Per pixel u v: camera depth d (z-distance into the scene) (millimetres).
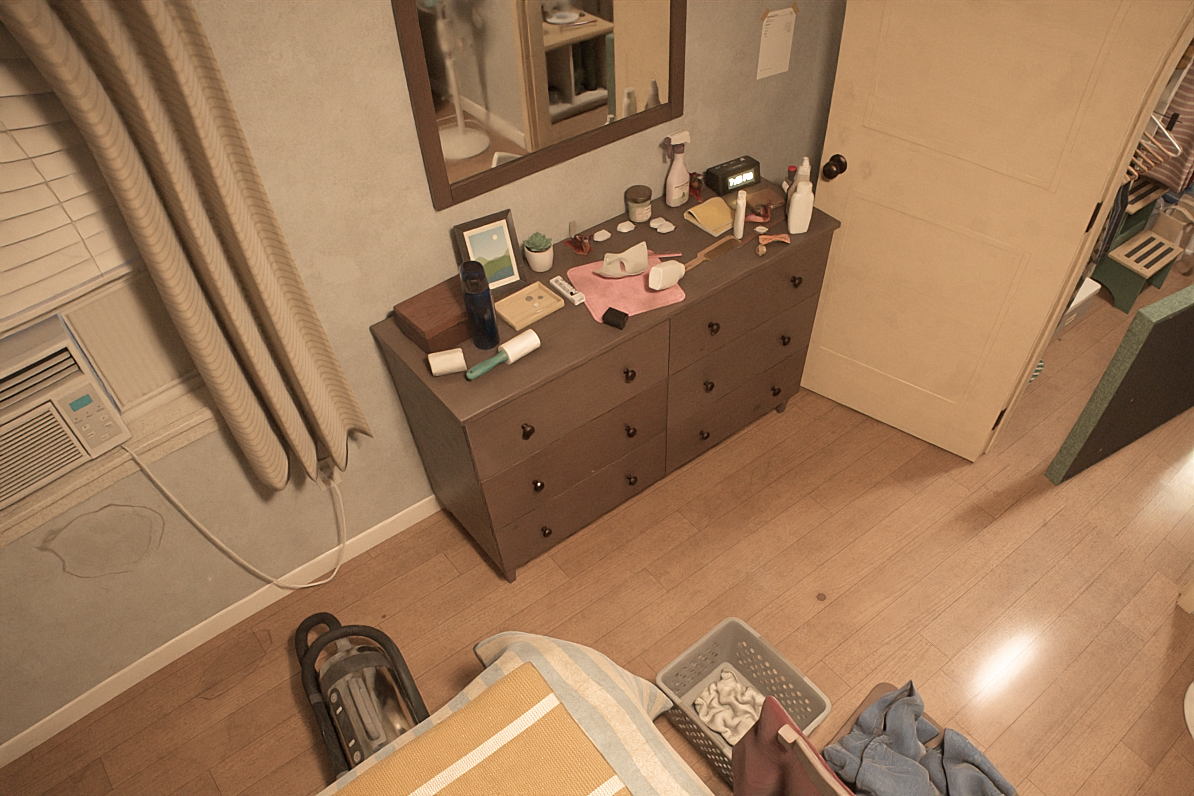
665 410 2468
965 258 2389
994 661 2419
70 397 1669
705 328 2327
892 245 2508
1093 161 1964
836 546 2685
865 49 2127
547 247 2242
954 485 2849
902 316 2663
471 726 1590
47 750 2229
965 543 2691
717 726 2239
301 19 1508
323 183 1790
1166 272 3517
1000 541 2696
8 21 1167
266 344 1894
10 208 1420
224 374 1762
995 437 2864
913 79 2108
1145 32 1701
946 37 1971
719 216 2398
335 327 2061
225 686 2371
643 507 2792
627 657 2426
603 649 2443
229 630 2489
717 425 2745
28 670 2064
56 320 1634
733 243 2342
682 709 2059
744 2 2207
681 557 2658
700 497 2820
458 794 1516
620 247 2331
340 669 2115
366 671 2118
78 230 1520
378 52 1664
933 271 2484
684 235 2368
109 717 2301
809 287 2557
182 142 1469
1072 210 2091
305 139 1692
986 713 2316
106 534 1989
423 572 2622
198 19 1292
